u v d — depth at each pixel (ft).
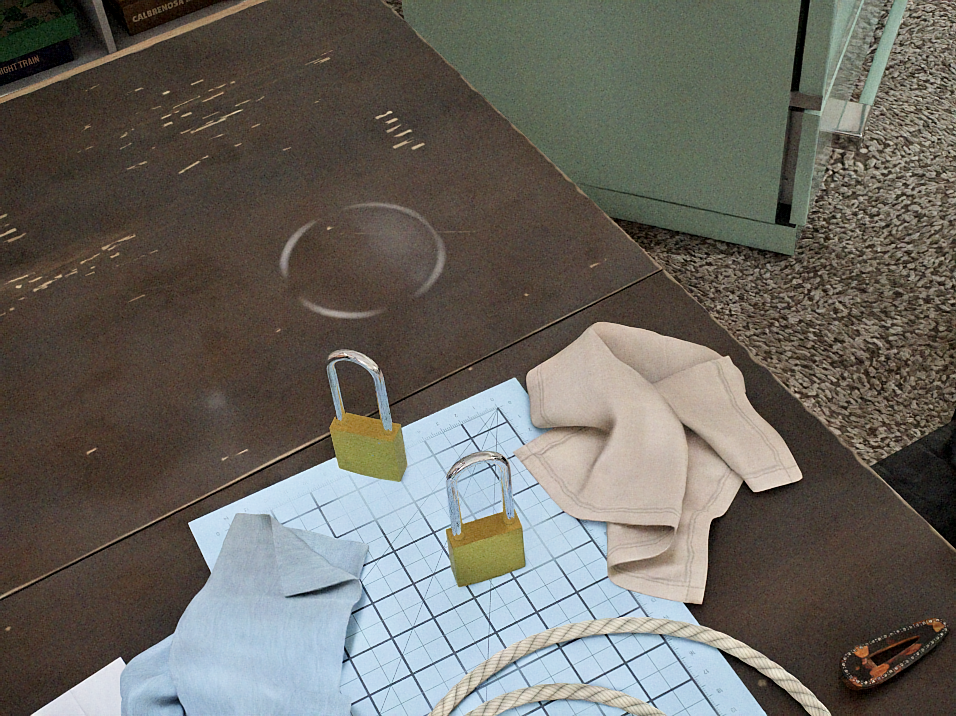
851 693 2.387
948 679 2.392
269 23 3.844
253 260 3.213
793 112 6.764
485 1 6.850
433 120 3.509
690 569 2.545
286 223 3.290
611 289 3.071
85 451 2.867
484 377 2.924
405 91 3.597
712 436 2.694
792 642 2.460
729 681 2.408
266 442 2.849
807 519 2.630
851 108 7.059
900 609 2.488
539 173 3.346
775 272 7.245
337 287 3.135
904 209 7.491
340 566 2.600
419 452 2.791
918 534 2.591
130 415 2.924
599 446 2.759
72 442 2.886
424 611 2.545
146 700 2.353
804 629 2.475
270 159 3.452
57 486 2.811
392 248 3.208
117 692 2.488
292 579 2.550
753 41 6.431
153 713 2.359
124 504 2.769
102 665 2.528
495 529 2.493
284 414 2.896
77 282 3.206
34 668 2.534
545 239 3.192
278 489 2.754
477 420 2.836
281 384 2.952
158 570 2.658
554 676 2.438
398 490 2.732
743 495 2.677
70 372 3.018
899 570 2.542
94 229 3.324
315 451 2.824
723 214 7.257
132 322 3.107
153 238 3.288
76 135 3.571
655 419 2.676
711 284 7.220
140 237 3.294
